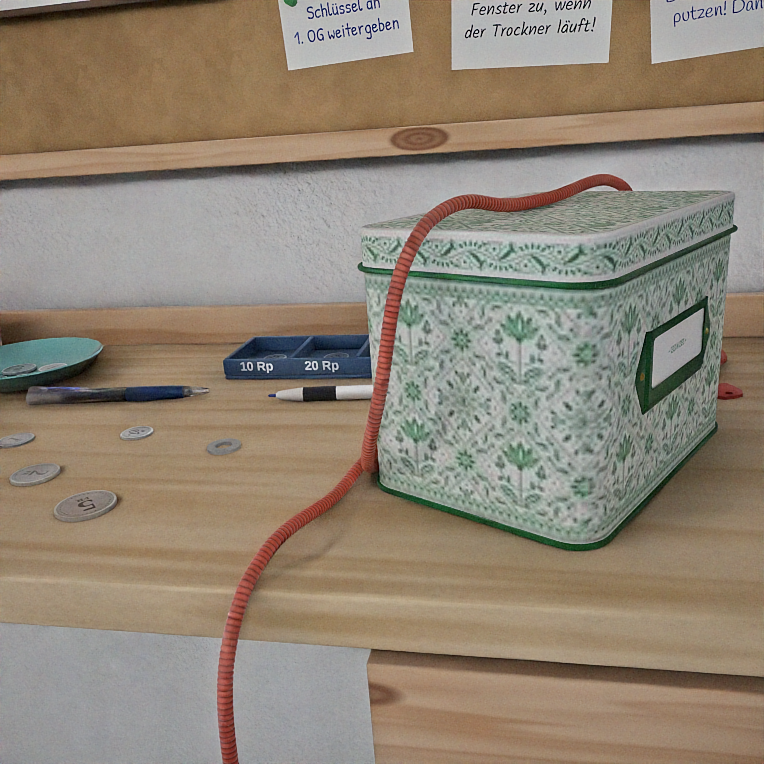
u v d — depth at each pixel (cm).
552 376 30.3
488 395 32.6
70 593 33.0
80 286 73.0
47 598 33.3
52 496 40.9
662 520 34.2
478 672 30.6
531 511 33.0
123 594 32.4
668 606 28.2
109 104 65.0
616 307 29.4
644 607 28.2
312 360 57.3
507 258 30.0
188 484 41.2
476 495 34.8
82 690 91.2
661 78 56.3
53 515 38.7
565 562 31.5
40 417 53.6
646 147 59.2
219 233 68.6
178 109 64.0
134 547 35.0
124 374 62.6
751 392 49.0
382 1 58.1
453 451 34.9
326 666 82.9
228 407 52.9
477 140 59.6
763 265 60.5
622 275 29.1
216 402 54.2
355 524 35.7
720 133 56.2
